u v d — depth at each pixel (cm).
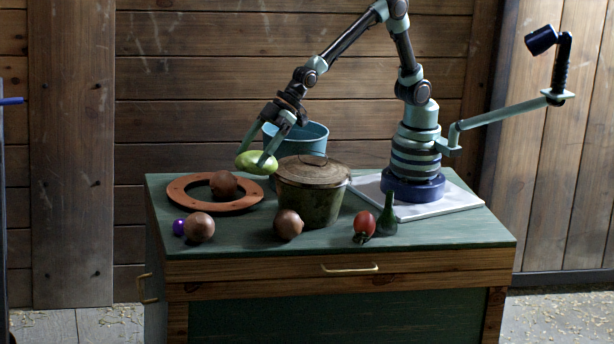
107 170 343.1
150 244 314.3
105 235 351.0
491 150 363.3
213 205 297.6
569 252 386.2
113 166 343.5
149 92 339.1
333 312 292.7
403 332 300.1
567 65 264.6
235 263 279.8
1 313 272.5
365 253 287.4
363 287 291.0
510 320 372.2
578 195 378.3
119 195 349.3
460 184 329.1
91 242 350.8
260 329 289.5
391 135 363.1
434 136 307.7
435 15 351.5
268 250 280.7
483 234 298.4
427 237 294.1
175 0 330.4
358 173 331.1
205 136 348.5
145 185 316.5
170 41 334.7
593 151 373.2
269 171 278.3
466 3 352.0
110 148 340.7
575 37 355.8
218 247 279.7
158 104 341.2
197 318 284.1
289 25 341.4
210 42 337.7
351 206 308.8
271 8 338.0
